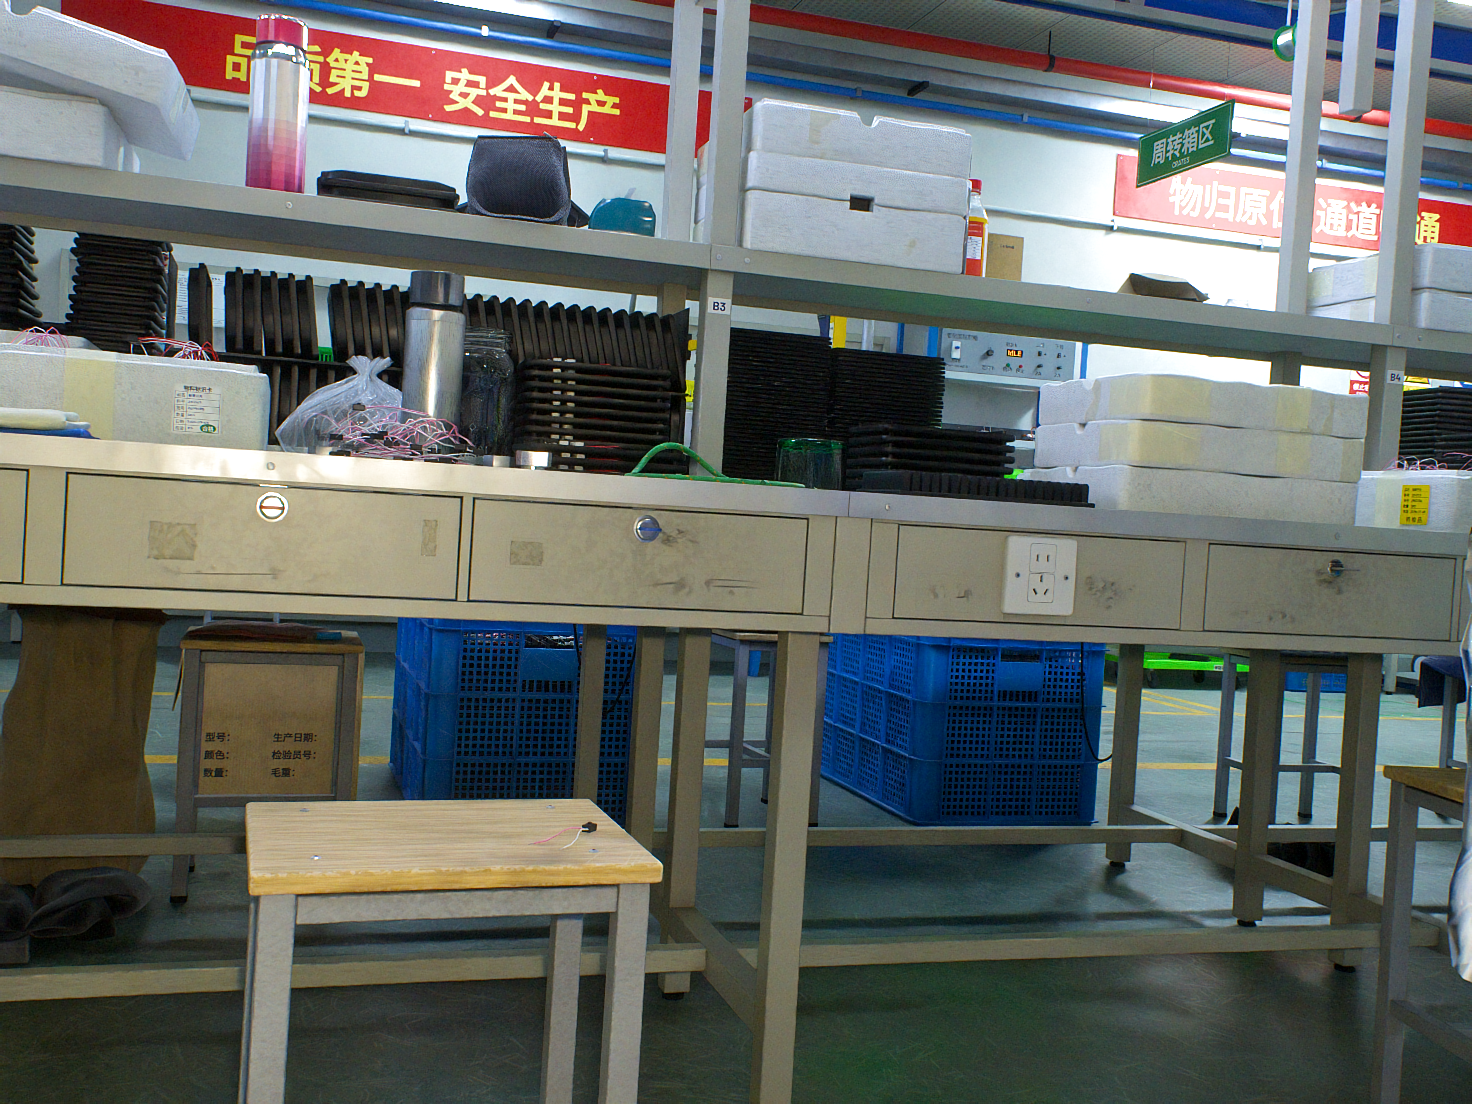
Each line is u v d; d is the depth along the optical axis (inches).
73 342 73.73
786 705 65.65
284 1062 39.96
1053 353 274.03
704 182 91.20
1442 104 306.45
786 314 273.88
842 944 77.31
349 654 99.00
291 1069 70.05
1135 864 124.95
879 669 144.32
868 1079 73.10
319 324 248.48
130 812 98.94
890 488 64.35
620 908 42.99
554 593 56.00
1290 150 106.22
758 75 266.99
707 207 82.37
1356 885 96.86
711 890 107.45
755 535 58.37
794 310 95.78
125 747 98.72
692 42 91.22
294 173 77.71
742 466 88.24
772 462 90.06
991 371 270.29
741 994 69.34
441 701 119.29
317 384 77.82
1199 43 277.12
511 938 92.77
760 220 81.80
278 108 77.03
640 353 82.98
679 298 91.67
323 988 81.54
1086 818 139.41
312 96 246.47
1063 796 138.56
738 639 127.56
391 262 87.85
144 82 68.79
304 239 84.01
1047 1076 75.09
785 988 66.21
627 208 80.55
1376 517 81.80
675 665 261.11
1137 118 288.75
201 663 103.59
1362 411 69.48
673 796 82.80
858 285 83.94
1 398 58.68
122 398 60.03
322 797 102.78
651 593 57.17
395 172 251.22
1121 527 63.29
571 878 42.14
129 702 99.30
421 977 70.59
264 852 41.52
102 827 97.79
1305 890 100.59
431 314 64.25
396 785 138.92
